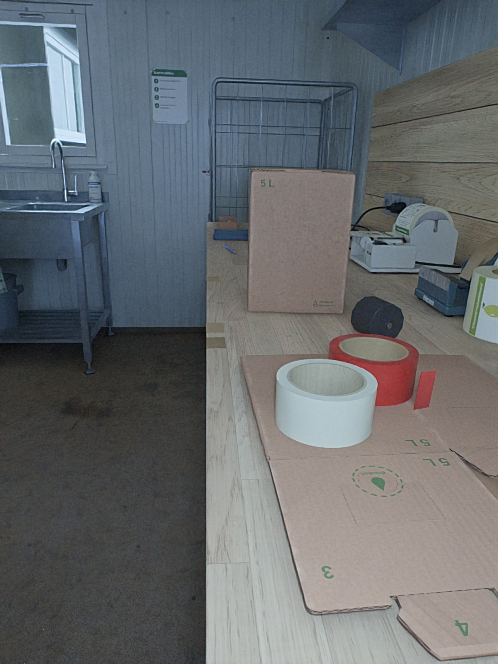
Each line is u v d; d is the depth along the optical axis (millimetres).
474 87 1315
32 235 2482
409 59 1812
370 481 420
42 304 3300
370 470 435
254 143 3061
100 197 3002
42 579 1418
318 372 538
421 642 283
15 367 2820
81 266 2553
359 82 2408
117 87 2894
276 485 412
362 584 318
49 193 3035
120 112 2942
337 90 2817
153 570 1459
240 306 956
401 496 402
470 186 1337
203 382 2694
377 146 2064
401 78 1889
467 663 282
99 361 2933
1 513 1674
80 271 2562
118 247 3214
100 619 1300
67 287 3277
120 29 2796
